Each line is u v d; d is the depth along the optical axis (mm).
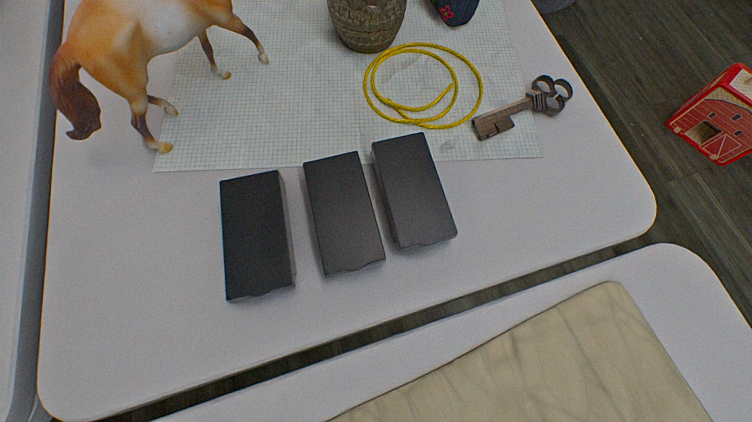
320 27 408
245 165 334
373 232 287
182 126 348
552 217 325
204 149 339
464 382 263
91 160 331
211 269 295
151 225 308
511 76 389
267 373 1027
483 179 338
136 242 302
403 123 359
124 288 287
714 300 300
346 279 296
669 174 1341
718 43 1627
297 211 318
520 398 260
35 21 396
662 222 1262
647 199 336
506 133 359
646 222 327
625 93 1490
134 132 345
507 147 352
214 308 283
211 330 277
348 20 347
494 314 289
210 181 327
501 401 258
